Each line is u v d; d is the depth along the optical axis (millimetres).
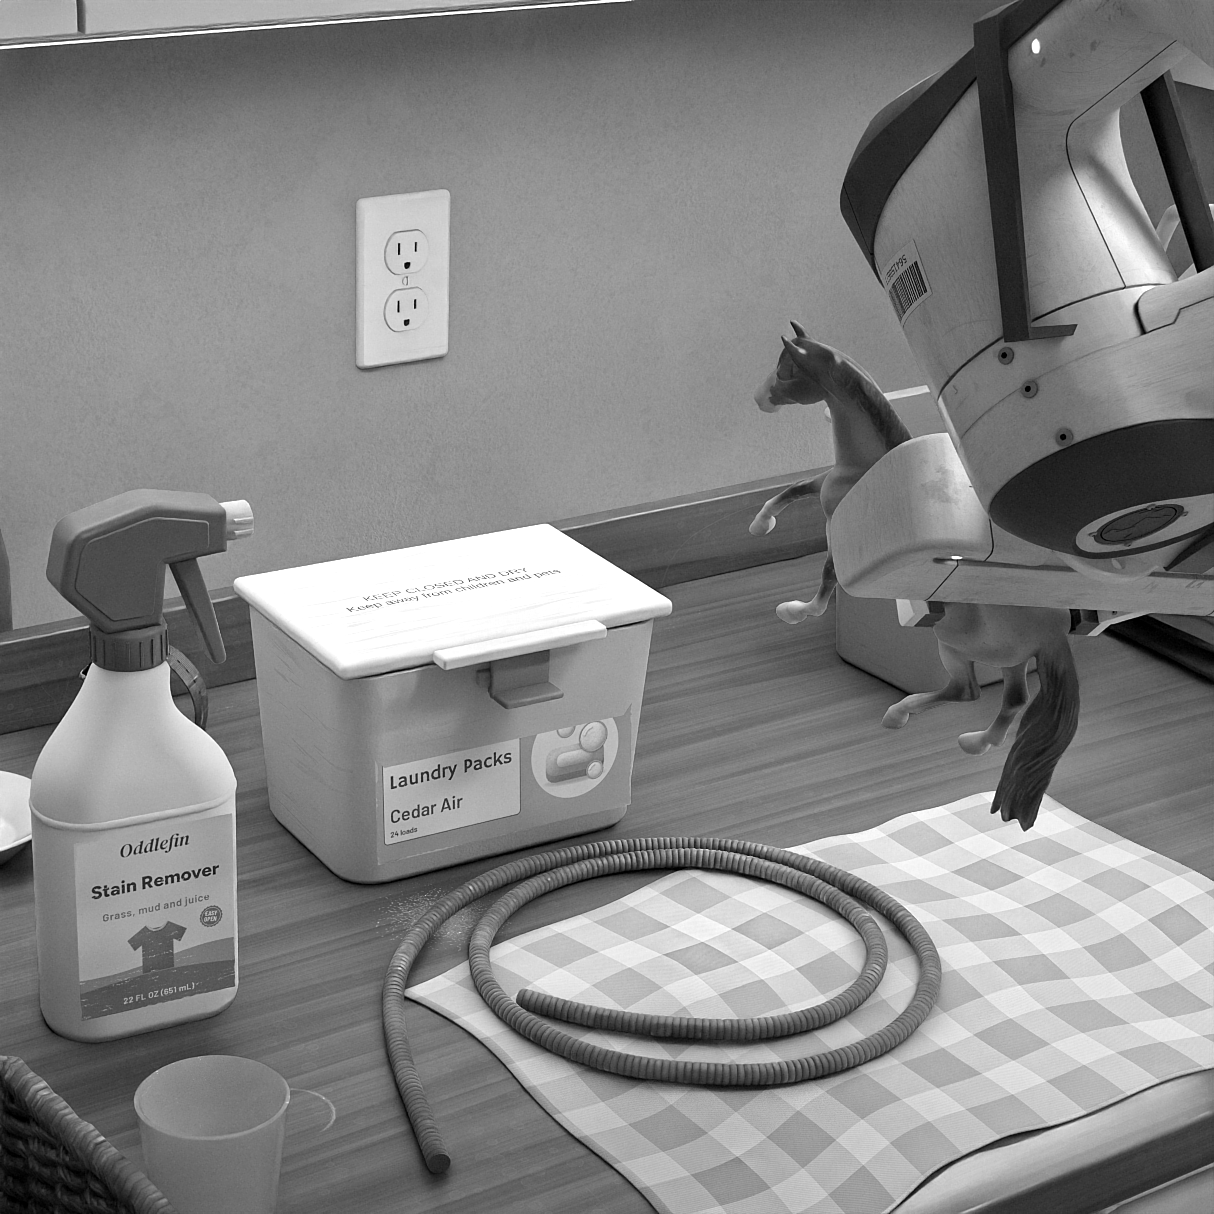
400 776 1419
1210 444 910
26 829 1464
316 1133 1225
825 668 1747
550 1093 1260
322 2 1297
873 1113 1256
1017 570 1107
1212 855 1519
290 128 1684
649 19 1813
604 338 1882
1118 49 858
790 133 1917
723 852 1473
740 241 1924
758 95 1889
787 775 1595
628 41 1809
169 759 1252
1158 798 1585
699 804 1555
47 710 1616
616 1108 1251
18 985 1336
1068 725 1185
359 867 1437
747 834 1521
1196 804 1580
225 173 1668
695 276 1911
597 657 1460
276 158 1685
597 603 1462
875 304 2019
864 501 1095
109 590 1219
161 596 1235
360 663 1376
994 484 923
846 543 1105
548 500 1902
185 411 1709
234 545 1764
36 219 1606
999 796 1219
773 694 1705
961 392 929
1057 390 902
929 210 933
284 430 1756
